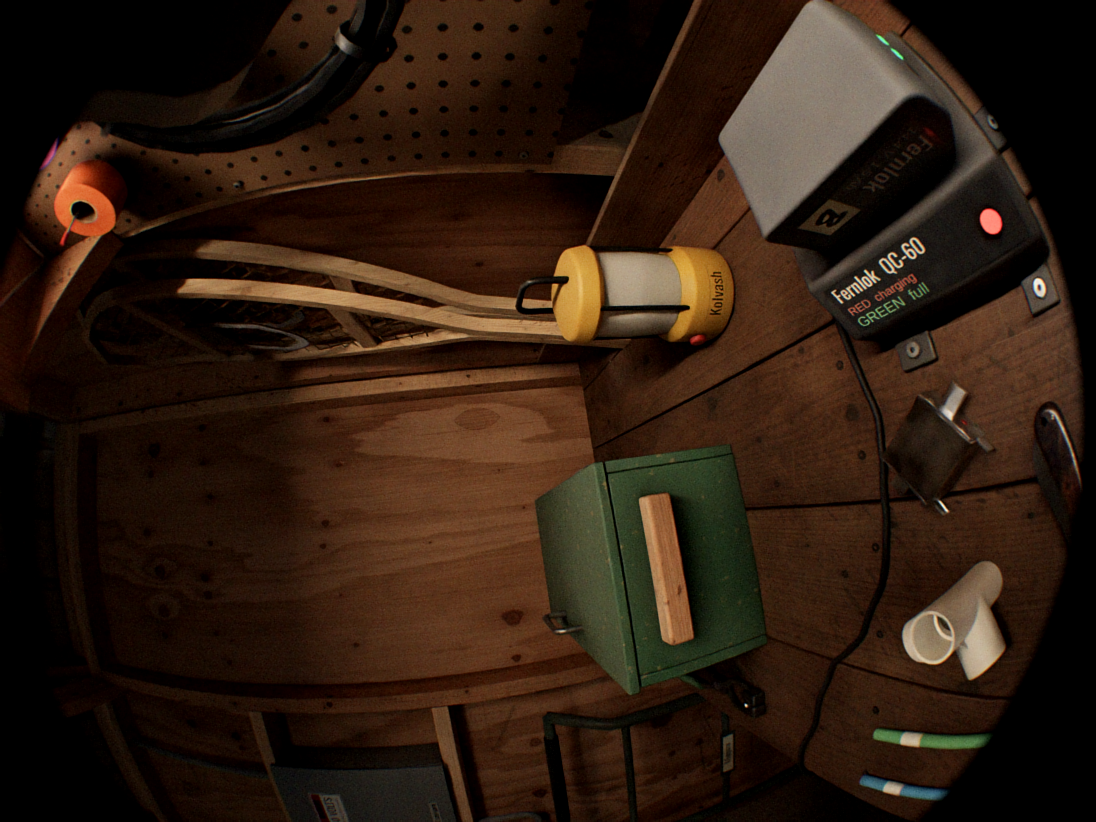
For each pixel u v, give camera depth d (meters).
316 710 0.697
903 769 0.146
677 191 0.391
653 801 0.819
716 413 0.419
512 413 1.000
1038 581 0.085
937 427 0.155
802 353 0.287
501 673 0.826
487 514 0.937
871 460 0.229
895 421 0.207
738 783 0.855
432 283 0.562
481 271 0.676
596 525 0.373
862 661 0.222
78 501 0.675
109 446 0.797
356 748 0.750
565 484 0.485
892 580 0.206
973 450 0.143
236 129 0.188
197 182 0.260
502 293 0.763
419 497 0.921
